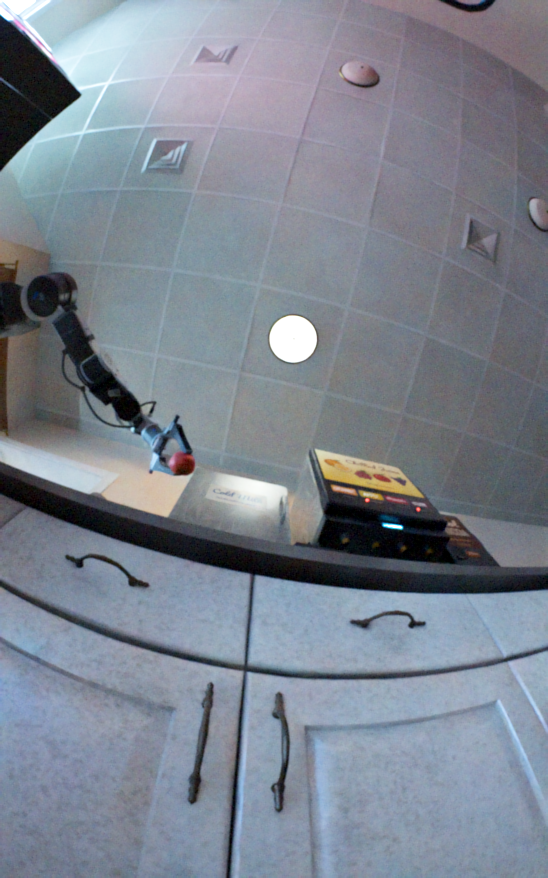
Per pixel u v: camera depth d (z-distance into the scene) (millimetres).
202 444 2180
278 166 1569
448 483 2264
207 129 1456
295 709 215
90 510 392
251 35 1075
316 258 1780
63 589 272
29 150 1365
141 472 1854
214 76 1265
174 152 1515
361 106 1359
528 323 1837
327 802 125
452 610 377
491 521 2336
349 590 400
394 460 2204
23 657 179
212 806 111
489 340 1902
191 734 171
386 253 1751
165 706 191
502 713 195
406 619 355
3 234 1221
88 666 201
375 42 1053
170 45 1082
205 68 1226
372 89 1285
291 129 1462
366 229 1701
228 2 845
